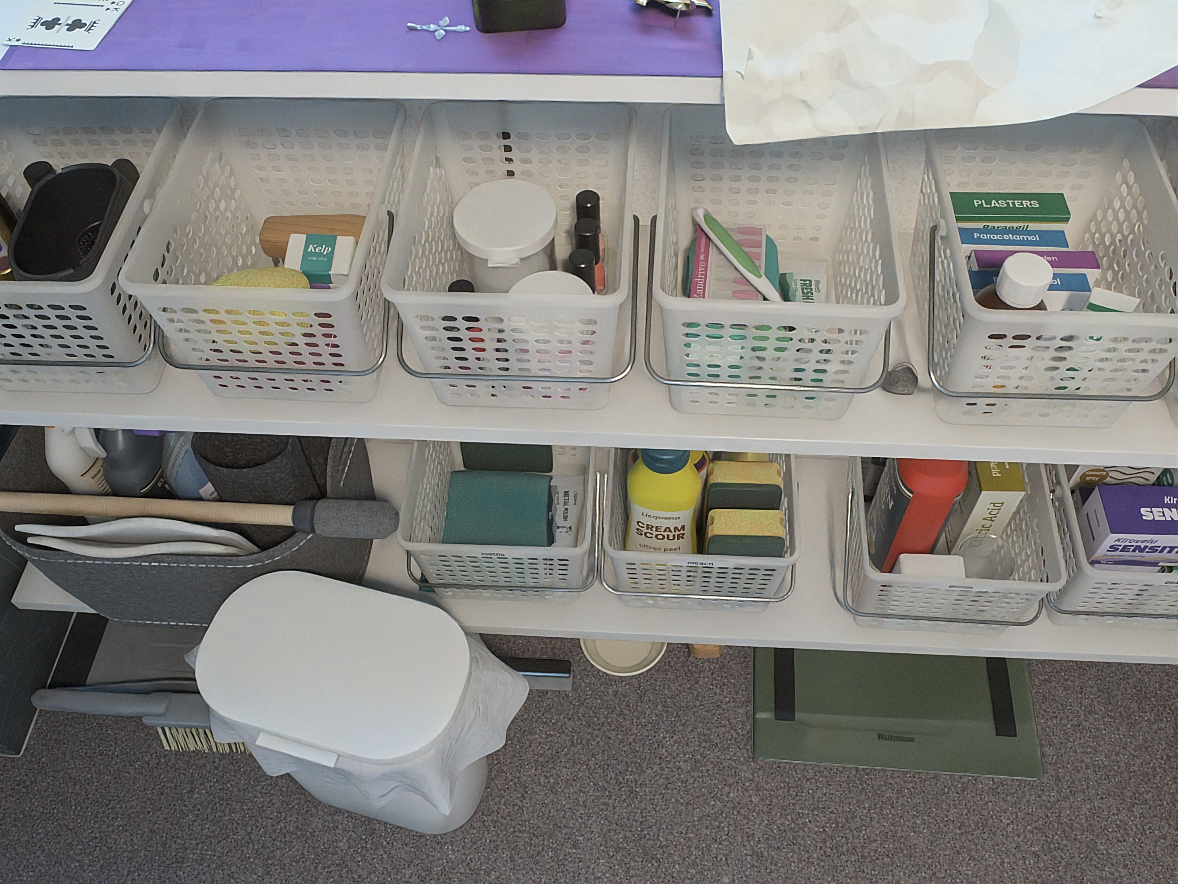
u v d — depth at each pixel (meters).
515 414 0.758
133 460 0.960
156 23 0.535
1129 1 0.477
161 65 0.512
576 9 0.531
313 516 0.875
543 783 1.067
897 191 0.829
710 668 1.136
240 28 0.529
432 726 0.806
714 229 0.789
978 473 0.969
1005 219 0.764
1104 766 1.060
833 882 1.003
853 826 1.033
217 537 0.875
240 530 1.009
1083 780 1.053
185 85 0.520
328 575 0.971
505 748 1.090
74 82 0.523
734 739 1.089
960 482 0.870
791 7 0.480
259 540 0.991
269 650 0.846
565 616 1.033
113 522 0.842
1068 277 0.736
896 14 0.473
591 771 1.073
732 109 0.499
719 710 1.108
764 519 0.907
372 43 0.518
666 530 0.936
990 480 0.963
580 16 0.527
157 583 0.929
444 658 0.839
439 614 0.863
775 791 1.056
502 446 1.103
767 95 0.495
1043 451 0.729
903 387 0.747
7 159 0.859
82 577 0.924
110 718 1.117
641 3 0.505
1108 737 1.078
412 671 0.833
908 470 0.879
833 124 0.496
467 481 1.104
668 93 0.507
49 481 1.017
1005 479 0.963
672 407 0.758
